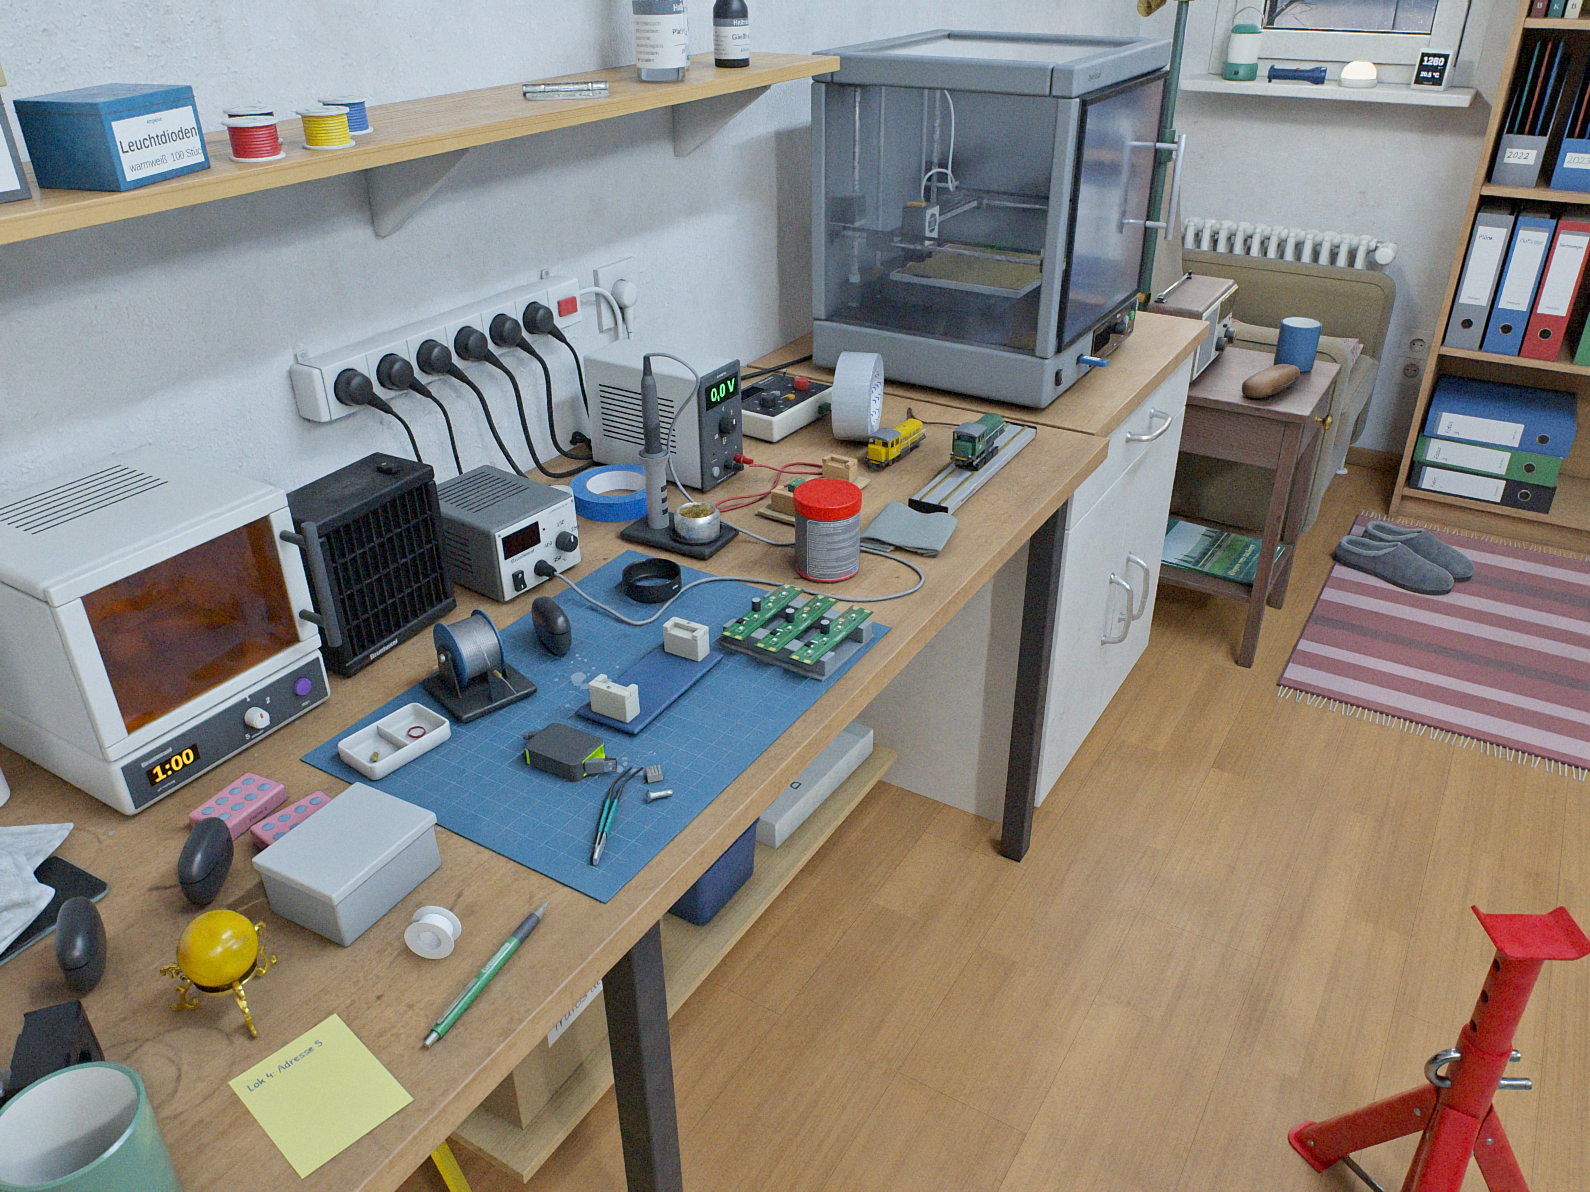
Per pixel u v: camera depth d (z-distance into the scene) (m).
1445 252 3.166
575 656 1.222
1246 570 2.591
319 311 1.293
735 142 1.856
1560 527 3.023
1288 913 1.952
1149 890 2.000
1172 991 1.813
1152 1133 1.604
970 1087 1.669
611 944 0.893
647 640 1.248
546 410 1.641
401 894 0.921
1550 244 3.017
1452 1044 1.725
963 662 2.037
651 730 1.110
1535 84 2.878
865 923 1.940
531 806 1.018
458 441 1.515
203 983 0.797
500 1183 1.548
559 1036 1.467
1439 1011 1.777
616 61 1.587
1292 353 2.463
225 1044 0.808
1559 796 2.201
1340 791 2.219
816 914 1.958
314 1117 0.758
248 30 1.147
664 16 1.391
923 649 2.070
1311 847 2.088
